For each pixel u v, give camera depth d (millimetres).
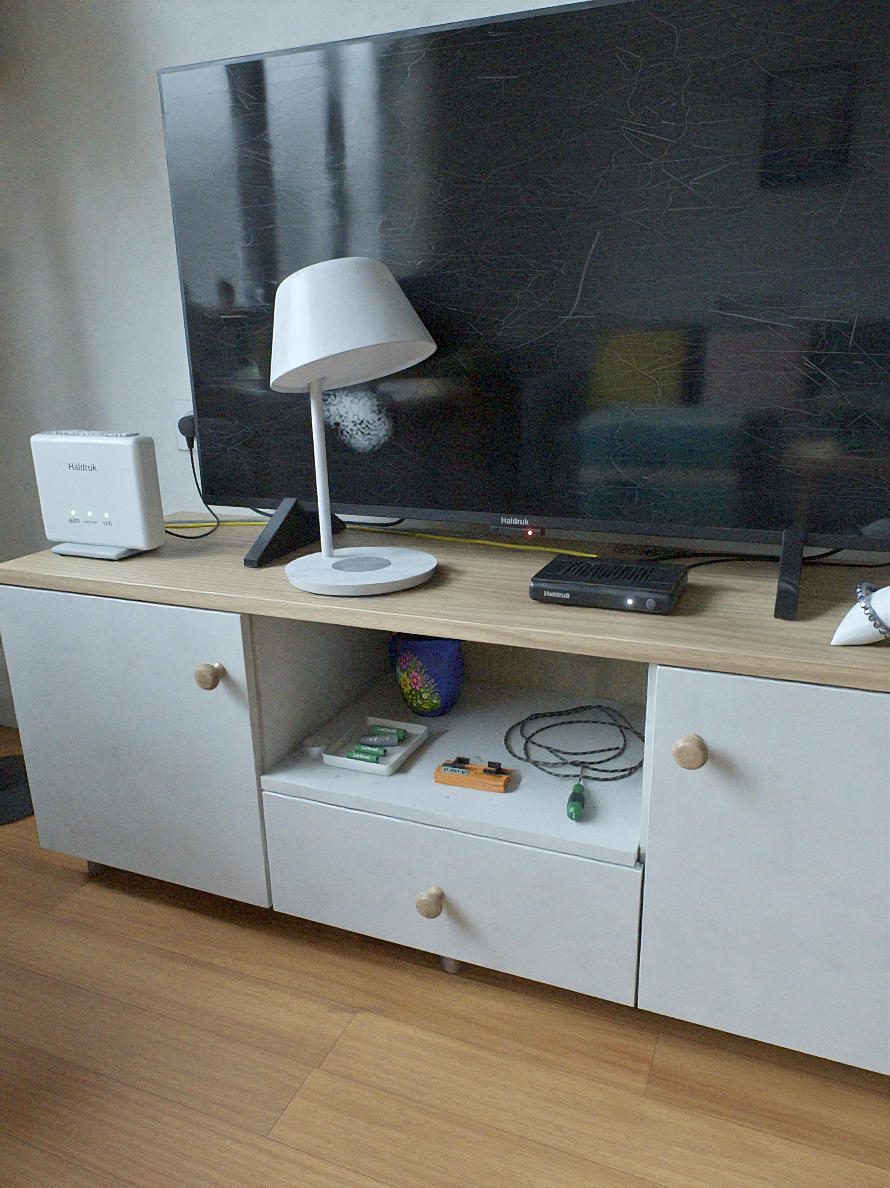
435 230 1022
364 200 1044
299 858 1101
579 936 971
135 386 1480
